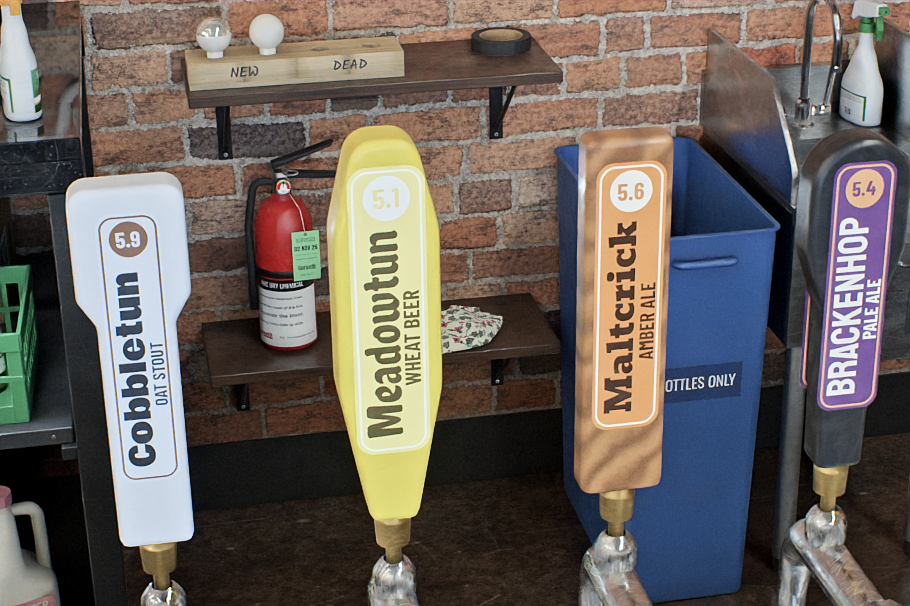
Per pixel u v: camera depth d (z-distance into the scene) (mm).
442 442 3653
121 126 3257
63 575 3150
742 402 3121
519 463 3709
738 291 3023
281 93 3033
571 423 3518
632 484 995
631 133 918
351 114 3335
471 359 3311
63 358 2881
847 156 936
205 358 3478
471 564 3409
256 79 3051
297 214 3221
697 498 3190
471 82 3092
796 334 3104
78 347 2589
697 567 3256
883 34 3411
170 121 3272
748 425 3144
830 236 953
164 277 888
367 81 3074
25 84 2478
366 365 928
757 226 3085
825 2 3431
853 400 999
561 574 3373
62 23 2999
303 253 3236
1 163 2426
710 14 3395
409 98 3345
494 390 3633
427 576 3373
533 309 3478
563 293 3456
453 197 3444
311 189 3380
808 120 3403
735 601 3279
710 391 3097
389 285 912
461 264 3504
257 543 3490
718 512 3212
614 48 3385
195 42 3222
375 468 954
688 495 3183
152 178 879
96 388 2621
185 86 3089
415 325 924
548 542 3479
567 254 3384
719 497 3199
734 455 3166
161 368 908
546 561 3416
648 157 916
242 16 3219
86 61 3196
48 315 3039
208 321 3448
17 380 2642
